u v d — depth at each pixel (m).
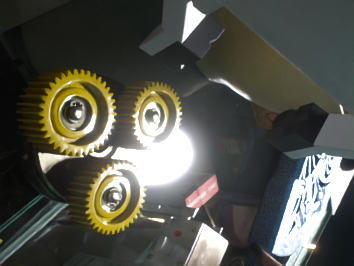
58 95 0.207
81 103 0.220
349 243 2.123
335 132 0.168
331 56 0.115
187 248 0.321
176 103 0.281
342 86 0.123
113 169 0.242
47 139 0.203
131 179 0.261
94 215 0.235
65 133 0.214
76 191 0.230
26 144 0.216
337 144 0.164
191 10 0.133
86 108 0.224
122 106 0.253
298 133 0.165
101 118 0.233
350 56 0.113
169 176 0.660
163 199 0.612
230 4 0.112
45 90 0.197
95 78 0.221
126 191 0.258
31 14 0.227
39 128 0.198
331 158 0.601
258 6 0.109
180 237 0.328
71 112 0.214
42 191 0.231
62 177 0.231
